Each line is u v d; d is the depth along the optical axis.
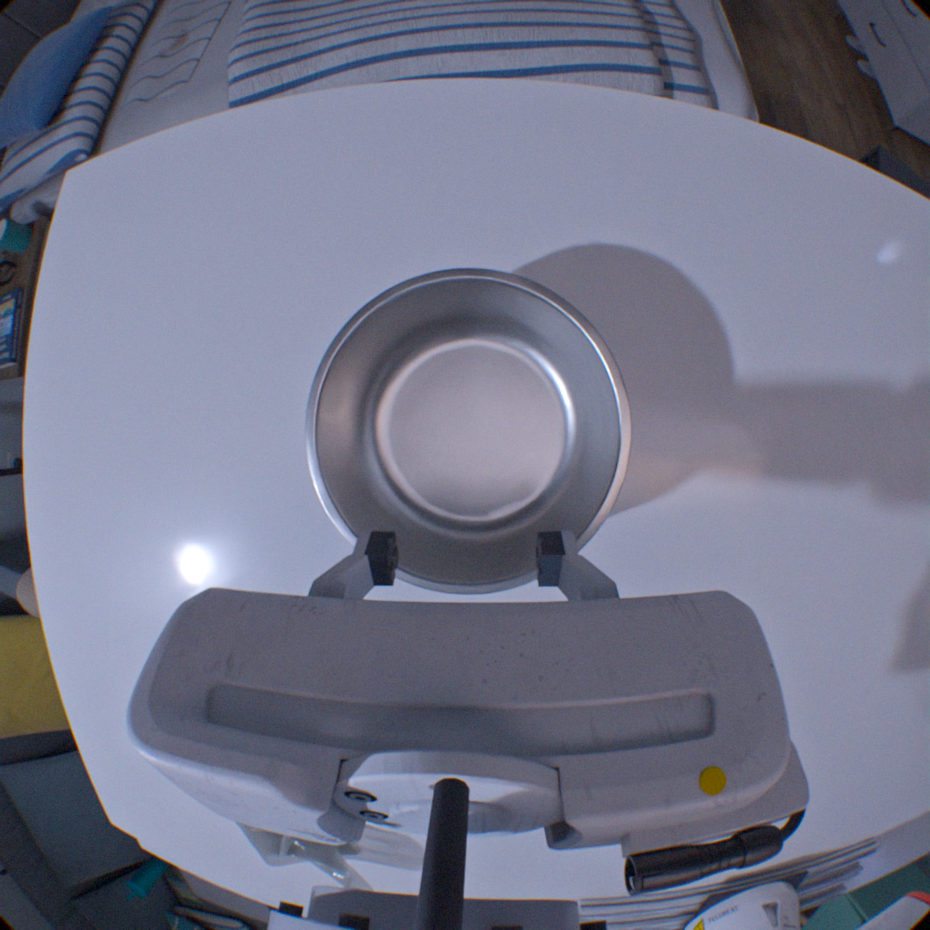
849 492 0.272
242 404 0.312
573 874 0.323
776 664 0.288
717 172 0.263
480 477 0.289
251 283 0.304
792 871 0.293
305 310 0.302
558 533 0.181
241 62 0.533
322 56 0.553
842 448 0.270
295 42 0.552
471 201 0.284
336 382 0.238
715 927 0.259
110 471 0.332
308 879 0.356
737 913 0.258
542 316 0.232
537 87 0.270
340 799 0.094
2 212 0.743
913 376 0.255
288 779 0.081
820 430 0.271
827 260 0.258
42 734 0.847
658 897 0.311
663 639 0.121
